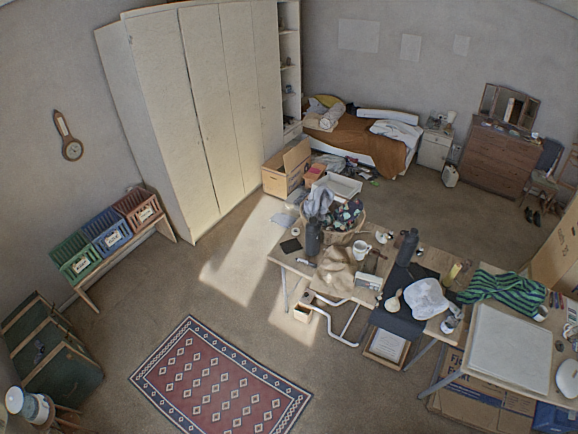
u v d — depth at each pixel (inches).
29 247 65.85
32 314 60.34
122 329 78.13
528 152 100.61
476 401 54.01
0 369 44.71
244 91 97.68
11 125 51.12
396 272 59.72
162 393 63.40
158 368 68.97
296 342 75.99
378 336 74.46
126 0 64.24
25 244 64.39
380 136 130.15
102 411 57.14
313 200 69.23
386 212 116.70
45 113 59.05
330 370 69.02
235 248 104.69
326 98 155.21
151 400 61.54
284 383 66.62
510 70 97.97
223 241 107.63
